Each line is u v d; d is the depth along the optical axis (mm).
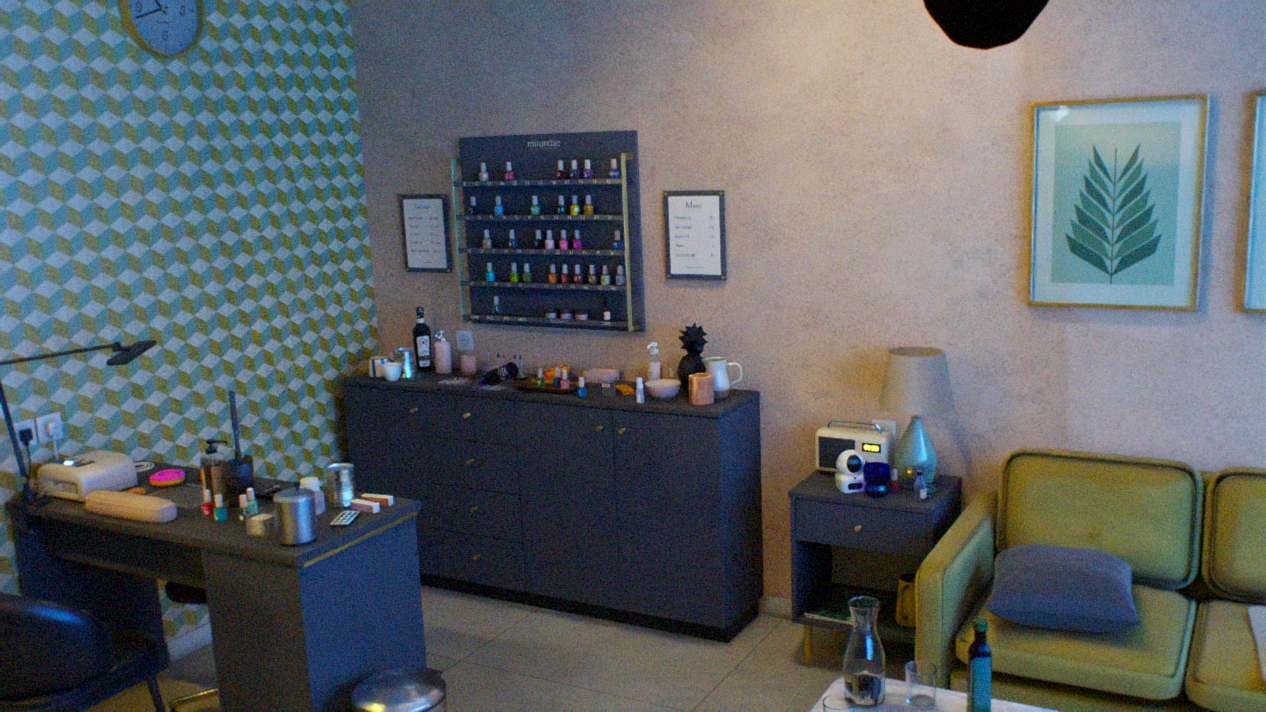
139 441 4015
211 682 4015
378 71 4771
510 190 4552
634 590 4229
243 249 4366
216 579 3193
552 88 4392
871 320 3965
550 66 4378
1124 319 3576
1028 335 3724
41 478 3618
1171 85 3392
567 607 4469
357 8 4761
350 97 4814
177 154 4082
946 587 3206
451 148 4669
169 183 4060
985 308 3773
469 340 4800
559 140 4402
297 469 4676
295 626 3075
